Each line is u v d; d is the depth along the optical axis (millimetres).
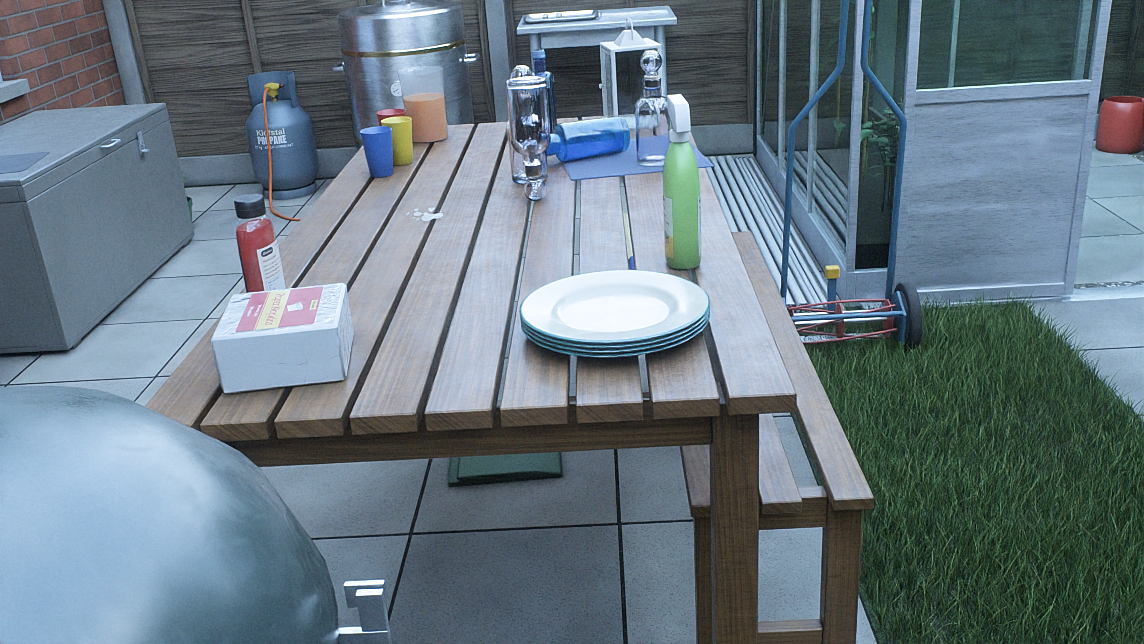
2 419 767
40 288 3350
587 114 5269
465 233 1972
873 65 5136
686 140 1656
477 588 2163
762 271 2496
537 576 2187
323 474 2628
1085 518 2146
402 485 2555
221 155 5357
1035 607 1992
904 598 2011
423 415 1378
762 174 4919
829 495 1617
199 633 691
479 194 2214
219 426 1319
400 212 2128
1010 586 1970
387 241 1957
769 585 2110
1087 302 3310
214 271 4131
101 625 653
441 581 2192
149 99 5236
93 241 3640
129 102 5215
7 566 649
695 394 1307
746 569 1446
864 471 2424
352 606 869
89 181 3635
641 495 2447
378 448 1399
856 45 3075
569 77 5195
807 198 3938
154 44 5147
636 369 1383
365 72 4551
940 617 1992
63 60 4635
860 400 2809
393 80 4527
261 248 1568
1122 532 2109
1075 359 2849
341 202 2225
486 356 1452
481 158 2504
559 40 4618
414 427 1317
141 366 3320
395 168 2467
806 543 2233
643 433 1386
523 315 1471
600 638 1997
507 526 2364
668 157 1664
